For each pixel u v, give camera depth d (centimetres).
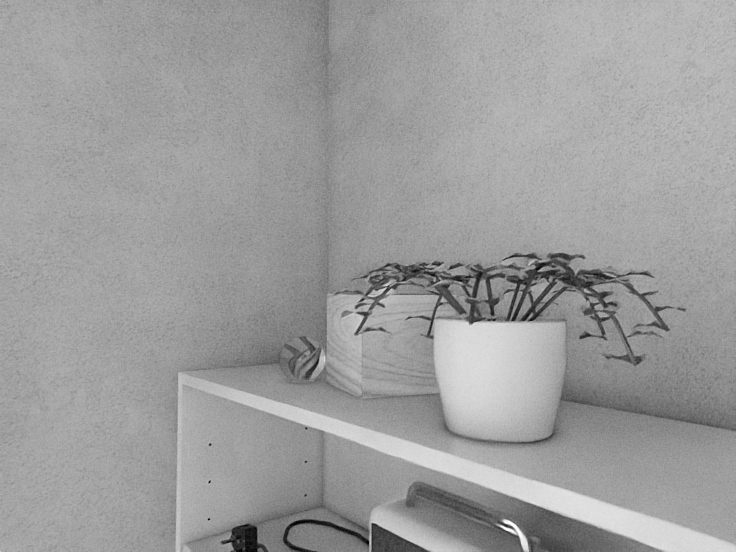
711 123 67.5
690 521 38.6
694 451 54.9
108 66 100.2
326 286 125.6
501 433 56.2
